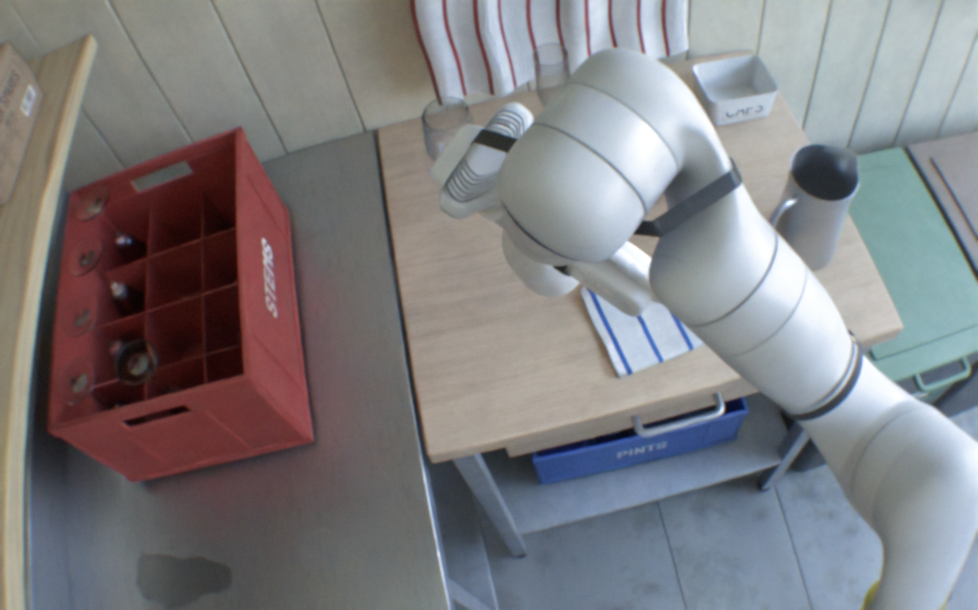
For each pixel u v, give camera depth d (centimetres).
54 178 75.8
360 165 123.9
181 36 101.5
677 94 32.9
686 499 177.1
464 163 50.5
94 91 104.9
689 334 99.8
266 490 97.0
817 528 167.8
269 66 111.3
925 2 122.0
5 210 73.4
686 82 124.7
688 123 33.2
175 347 105.8
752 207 35.4
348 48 112.2
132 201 106.1
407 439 98.6
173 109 113.4
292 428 93.7
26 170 76.3
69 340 90.4
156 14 96.7
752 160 114.6
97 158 117.1
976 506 39.3
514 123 50.8
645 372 99.2
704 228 35.5
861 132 155.4
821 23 124.6
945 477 38.4
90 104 106.8
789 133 116.5
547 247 35.6
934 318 125.7
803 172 99.3
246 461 99.5
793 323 36.0
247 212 96.3
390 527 92.7
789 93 140.5
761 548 167.8
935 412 43.9
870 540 163.6
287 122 122.5
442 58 106.3
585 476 157.5
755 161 114.4
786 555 165.8
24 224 71.5
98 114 109.1
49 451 97.9
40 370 101.0
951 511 38.8
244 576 91.0
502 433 97.4
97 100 106.6
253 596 89.5
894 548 40.5
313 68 114.0
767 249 35.4
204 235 104.7
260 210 103.0
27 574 83.0
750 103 114.4
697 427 142.4
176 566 92.3
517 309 106.4
